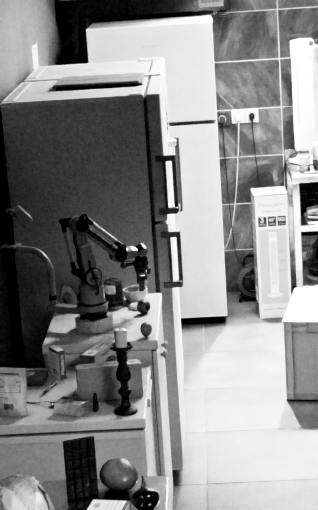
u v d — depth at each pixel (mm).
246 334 7776
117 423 4225
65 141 5442
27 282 5599
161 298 5286
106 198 5496
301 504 5501
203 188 7798
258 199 7869
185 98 7669
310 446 6089
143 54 7614
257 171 8424
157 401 4810
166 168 5725
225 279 7935
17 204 5516
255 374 7090
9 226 4979
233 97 8348
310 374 6627
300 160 8030
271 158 8436
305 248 8500
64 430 4238
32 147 5454
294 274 8576
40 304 5622
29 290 5608
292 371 6643
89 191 5491
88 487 3638
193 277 7936
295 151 8399
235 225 8554
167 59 7616
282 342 7586
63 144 5446
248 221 8544
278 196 7869
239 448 6122
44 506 3486
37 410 4356
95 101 5396
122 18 8249
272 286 8005
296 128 8188
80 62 8327
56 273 5585
